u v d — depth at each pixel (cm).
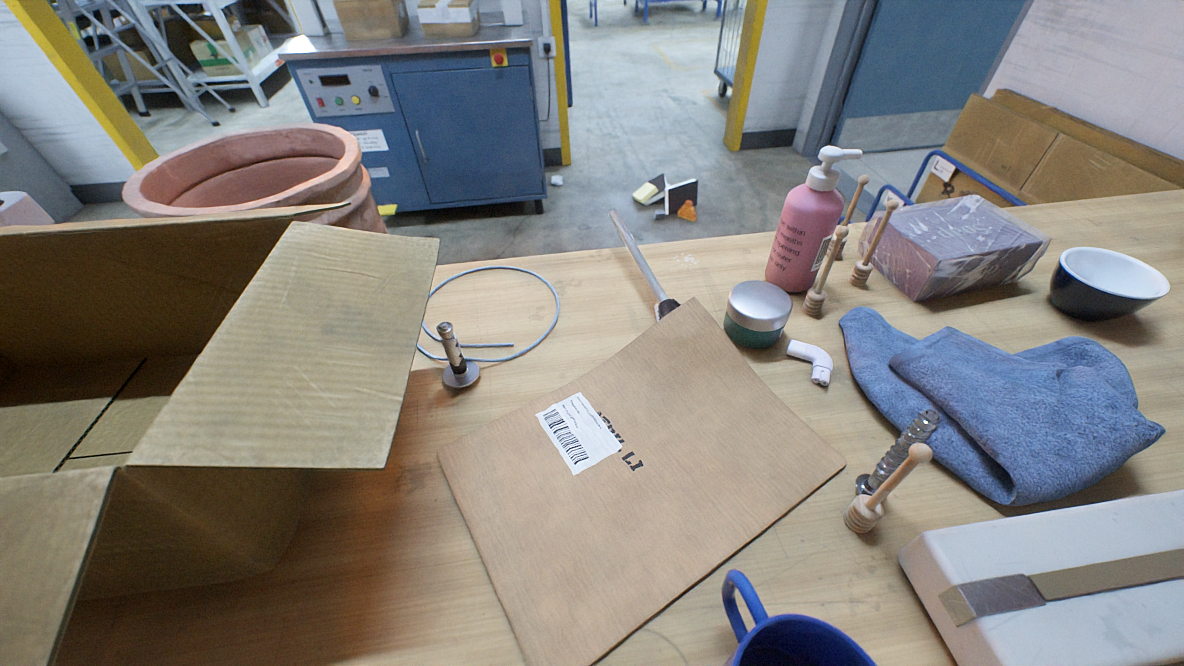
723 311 53.9
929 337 48.6
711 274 58.9
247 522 31.3
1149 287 49.2
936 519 36.3
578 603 32.2
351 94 182.9
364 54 173.3
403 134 196.3
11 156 219.0
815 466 39.2
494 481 38.8
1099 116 130.5
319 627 31.8
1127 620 26.8
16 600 20.5
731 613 29.7
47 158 233.9
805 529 35.9
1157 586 28.0
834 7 234.7
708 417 42.8
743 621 29.6
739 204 239.1
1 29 197.9
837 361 48.1
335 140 149.8
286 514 35.4
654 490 37.9
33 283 42.0
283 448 26.0
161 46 315.9
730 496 37.5
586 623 31.3
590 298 56.0
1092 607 27.3
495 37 180.6
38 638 19.9
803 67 256.2
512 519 36.5
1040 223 65.6
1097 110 130.8
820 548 34.9
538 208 233.0
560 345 50.5
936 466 39.5
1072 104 136.6
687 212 226.7
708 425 42.3
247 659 30.6
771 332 47.4
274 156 157.1
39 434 42.6
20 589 20.7
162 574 31.6
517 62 183.7
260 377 28.7
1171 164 110.4
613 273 59.4
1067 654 25.7
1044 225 65.3
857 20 230.0
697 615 31.9
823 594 32.7
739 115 269.4
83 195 248.4
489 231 225.4
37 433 42.7
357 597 33.1
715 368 45.2
